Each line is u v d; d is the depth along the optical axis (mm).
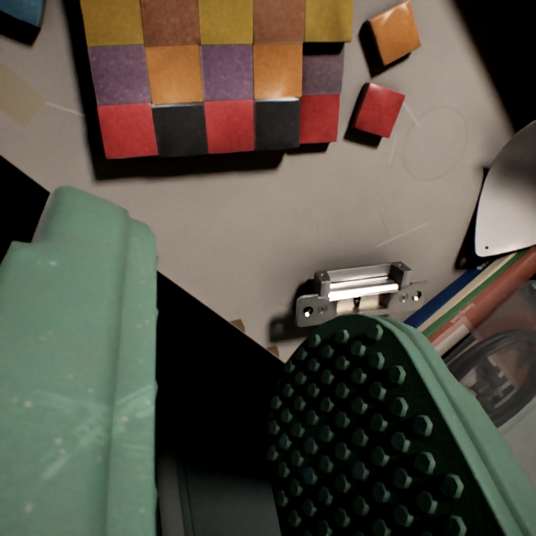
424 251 403
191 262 341
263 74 268
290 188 332
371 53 297
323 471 68
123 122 259
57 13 236
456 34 306
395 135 334
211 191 316
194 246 334
